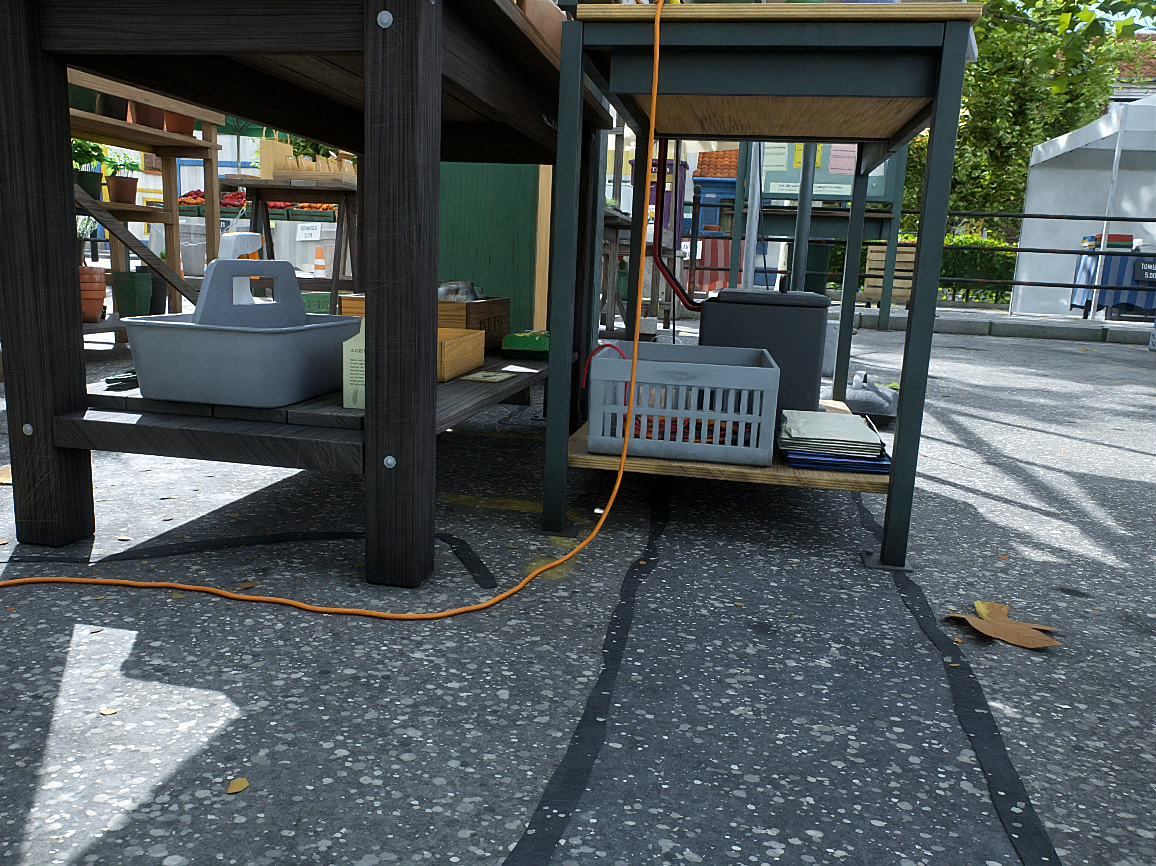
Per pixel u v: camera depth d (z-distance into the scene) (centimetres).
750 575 117.5
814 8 111.3
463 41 115.0
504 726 76.5
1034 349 559.0
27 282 108.9
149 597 100.8
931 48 111.6
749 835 63.3
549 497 130.5
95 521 127.2
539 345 182.6
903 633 100.7
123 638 90.0
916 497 163.9
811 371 165.1
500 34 123.3
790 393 166.6
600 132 212.0
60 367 112.7
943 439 225.4
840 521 145.5
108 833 60.2
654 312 495.3
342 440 105.6
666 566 119.5
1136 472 195.8
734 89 119.0
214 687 80.9
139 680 81.5
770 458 129.0
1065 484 180.6
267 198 468.4
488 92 127.4
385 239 99.5
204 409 115.8
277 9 99.5
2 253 108.8
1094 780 72.4
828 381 337.8
